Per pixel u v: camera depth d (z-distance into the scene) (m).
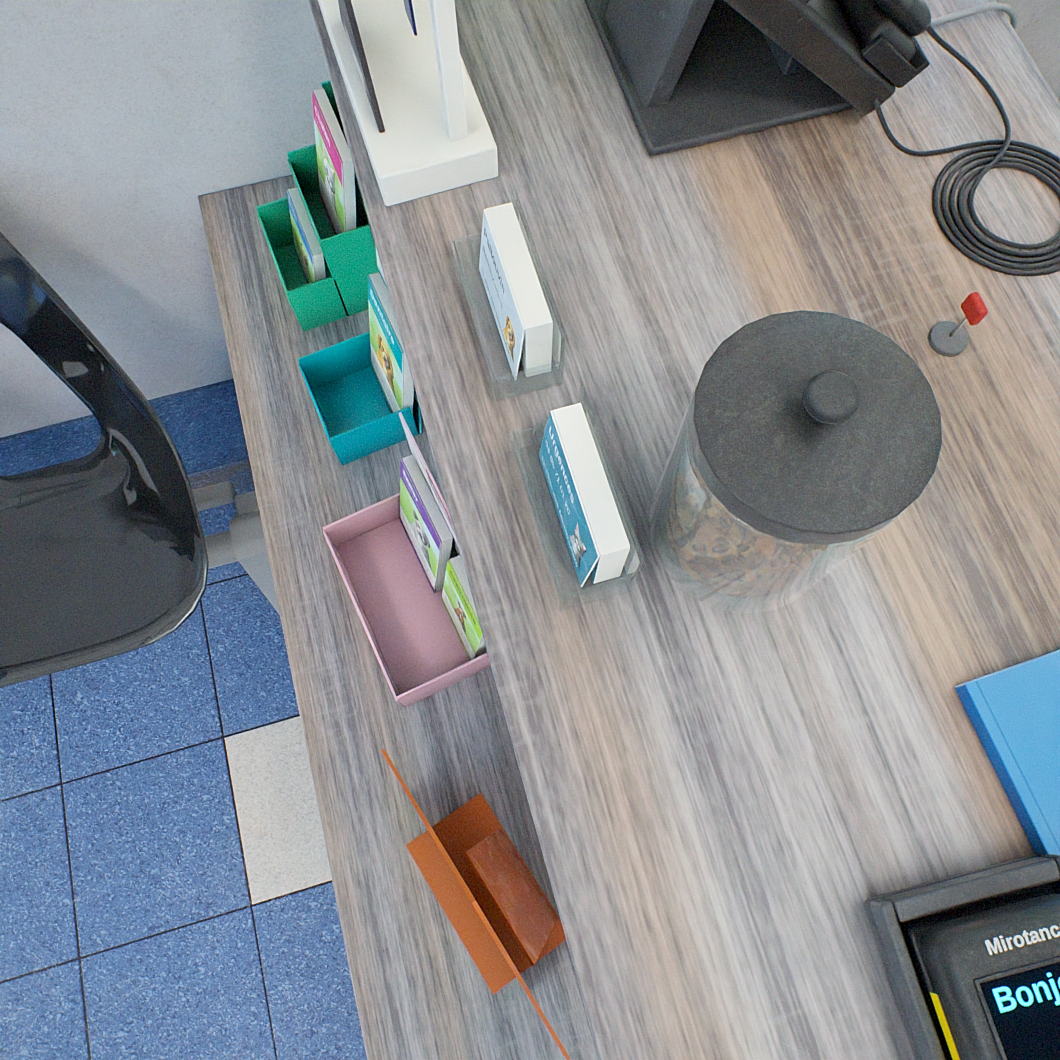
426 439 0.993
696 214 0.563
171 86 0.955
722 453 0.347
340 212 0.923
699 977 0.415
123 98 0.952
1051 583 0.479
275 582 0.937
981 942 0.368
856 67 0.528
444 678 0.849
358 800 0.861
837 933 0.421
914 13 0.517
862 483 0.341
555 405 0.517
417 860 0.839
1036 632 0.470
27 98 0.920
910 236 0.556
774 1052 0.404
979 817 0.438
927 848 0.434
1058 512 0.493
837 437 0.346
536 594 0.479
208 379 1.500
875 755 0.449
